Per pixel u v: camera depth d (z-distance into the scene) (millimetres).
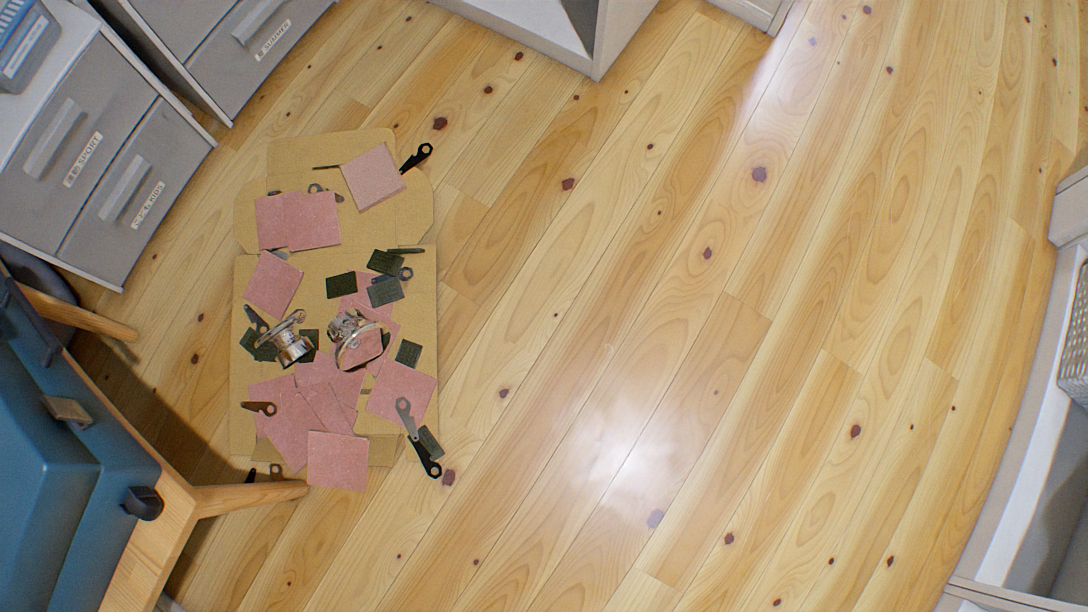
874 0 1258
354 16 1231
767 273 1087
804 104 1175
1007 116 1187
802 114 1169
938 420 1016
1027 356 1043
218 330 1069
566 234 1105
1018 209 1126
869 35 1228
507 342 1059
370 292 1044
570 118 1161
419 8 1232
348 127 1161
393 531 980
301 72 1197
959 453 999
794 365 1047
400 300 1066
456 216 1113
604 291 1080
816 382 1039
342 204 1080
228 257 1097
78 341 1055
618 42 1137
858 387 1035
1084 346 885
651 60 1195
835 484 993
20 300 535
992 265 1092
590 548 974
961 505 973
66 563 434
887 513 976
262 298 1052
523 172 1134
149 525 552
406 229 1081
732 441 1016
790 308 1071
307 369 1028
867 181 1134
